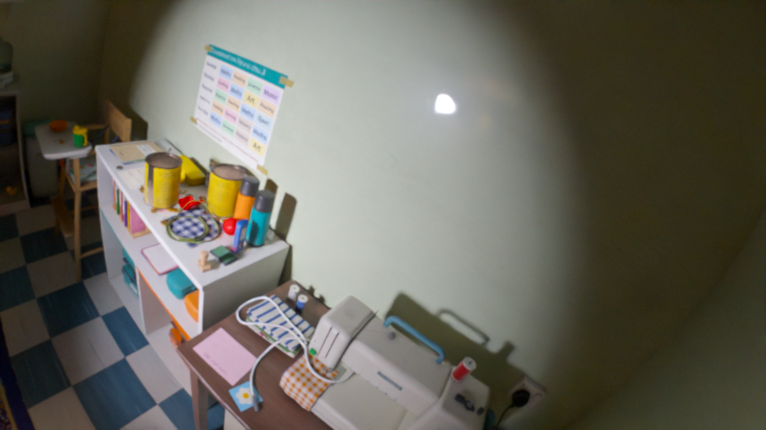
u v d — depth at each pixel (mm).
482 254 733
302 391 642
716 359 351
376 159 811
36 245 1246
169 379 1141
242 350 736
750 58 307
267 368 724
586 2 479
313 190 939
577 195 594
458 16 619
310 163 920
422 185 767
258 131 995
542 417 741
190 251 800
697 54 384
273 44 883
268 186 1032
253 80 955
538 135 607
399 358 569
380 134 788
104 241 1224
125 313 1289
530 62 575
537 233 657
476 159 687
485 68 625
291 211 1005
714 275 452
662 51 426
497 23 584
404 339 621
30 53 1170
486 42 607
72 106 1668
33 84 1301
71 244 1413
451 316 814
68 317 1078
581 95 541
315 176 922
